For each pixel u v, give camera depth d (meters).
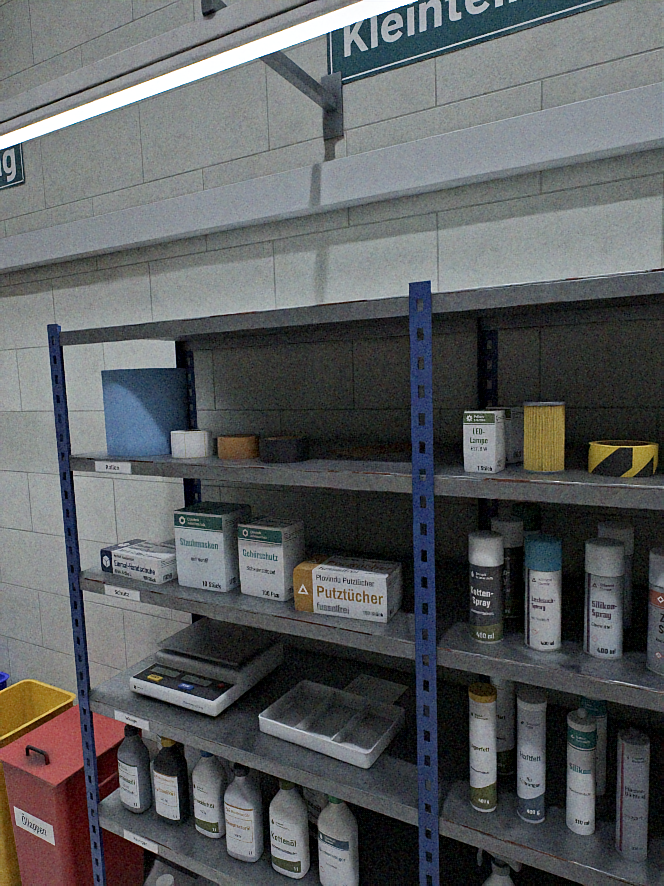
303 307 1.145
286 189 1.628
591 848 1.040
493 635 1.092
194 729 1.439
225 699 1.494
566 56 1.318
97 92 1.322
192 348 1.909
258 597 1.369
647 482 0.921
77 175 2.092
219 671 1.573
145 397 1.481
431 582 1.077
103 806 1.668
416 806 1.156
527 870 1.405
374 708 1.473
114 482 2.178
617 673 0.971
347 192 1.542
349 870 1.341
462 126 1.442
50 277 2.221
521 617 1.207
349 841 1.334
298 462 1.280
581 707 1.173
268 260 1.751
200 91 1.800
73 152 2.089
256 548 1.357
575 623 1.169
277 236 1.727
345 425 1.689
